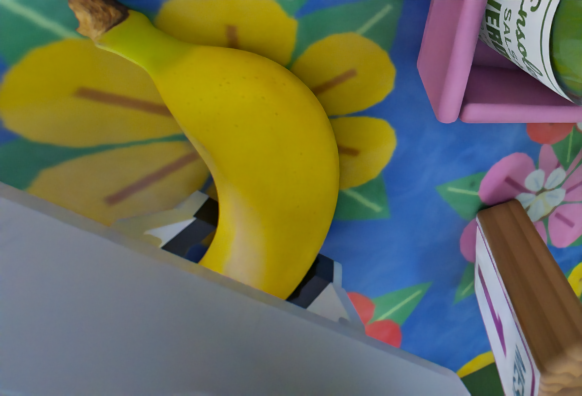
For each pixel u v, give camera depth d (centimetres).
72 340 5.2
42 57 9.1
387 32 13.4
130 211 10.8
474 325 20.2
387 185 15.1
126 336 5.7
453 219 17.4
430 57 11.4
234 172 9.0
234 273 9.6
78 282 5.9
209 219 10.4
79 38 9.3
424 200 16.2
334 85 12.9
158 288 6.7
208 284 7.6
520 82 13.5
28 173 9.4
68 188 9.9
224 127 8.8
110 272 6.4
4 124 9.0
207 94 8.8
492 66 15.6
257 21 11.2
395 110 14.4
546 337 11.7
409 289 17.1
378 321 16.6
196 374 6.0
